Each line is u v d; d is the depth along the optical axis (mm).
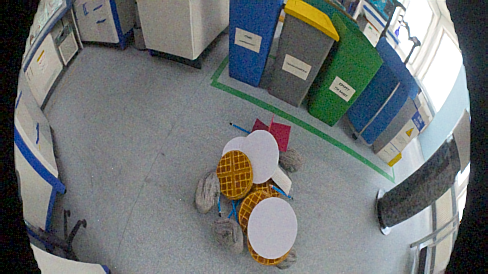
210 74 994
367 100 730
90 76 871
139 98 817
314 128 900
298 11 556
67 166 458
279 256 426
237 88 960
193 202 600
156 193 583
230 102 894
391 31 1196
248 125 832
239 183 596
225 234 487
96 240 375
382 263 473
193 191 622
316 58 662
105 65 958
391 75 508
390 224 528
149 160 647
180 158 683
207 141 749
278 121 879
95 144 604
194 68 1007
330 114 866
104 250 373
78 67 936
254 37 729
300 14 539
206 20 828
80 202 417
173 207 572
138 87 861
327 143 861
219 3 890
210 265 488
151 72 945
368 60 506
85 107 703
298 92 866
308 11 621
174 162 669
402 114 610
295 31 615
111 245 403
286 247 434
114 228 447
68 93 727
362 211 660
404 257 437
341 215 644
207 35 921
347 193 710
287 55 727
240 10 641
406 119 559
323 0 751
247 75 938
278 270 506
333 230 603
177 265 461
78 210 389
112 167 579
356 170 796
